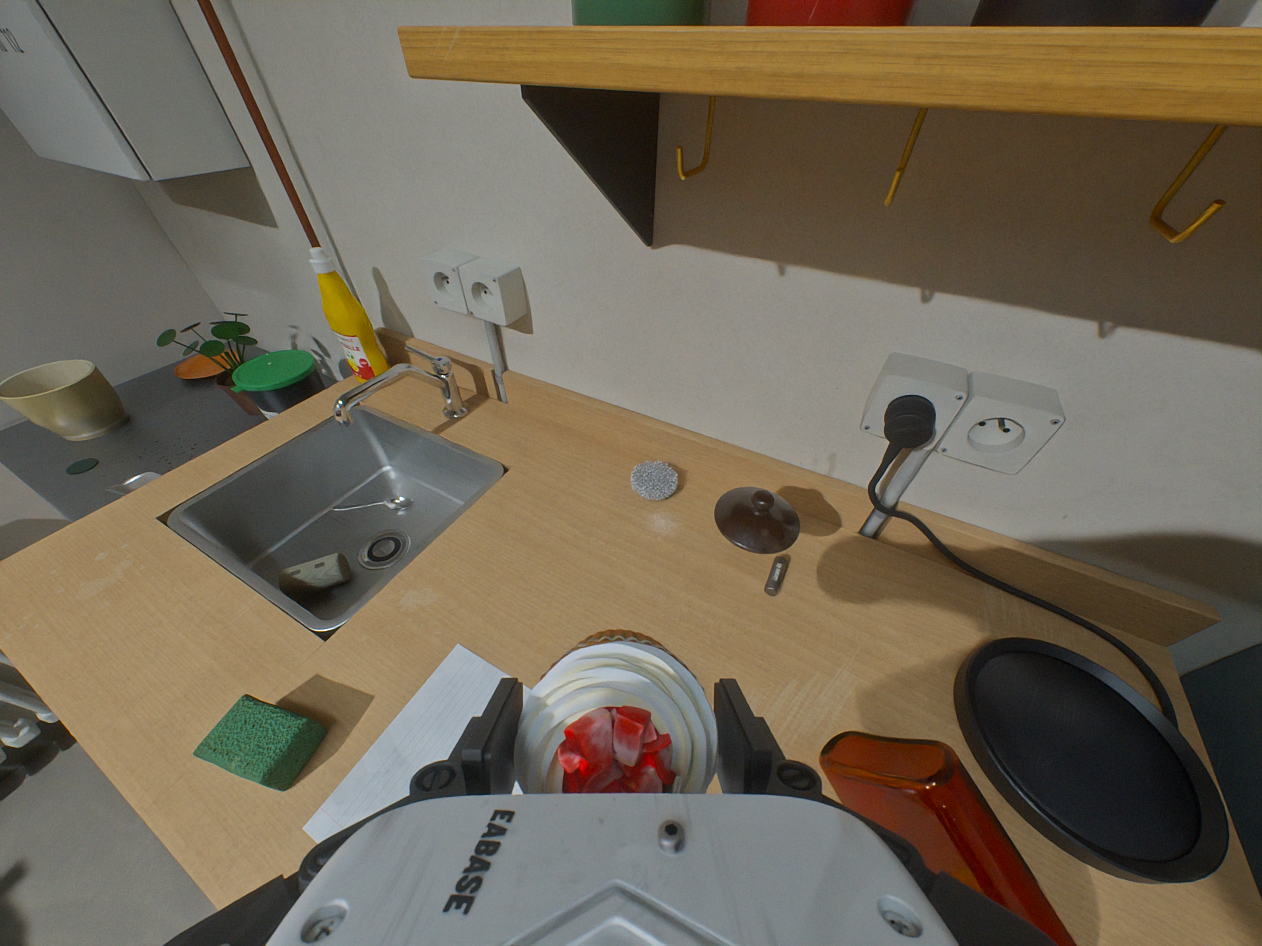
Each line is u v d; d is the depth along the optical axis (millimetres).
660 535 548
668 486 587
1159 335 329
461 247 605
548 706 131
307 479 700
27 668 419
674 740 132
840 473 538
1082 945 300
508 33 217
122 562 506
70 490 771
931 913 64
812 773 109
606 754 124
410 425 699
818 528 561
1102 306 334
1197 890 321
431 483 782
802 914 61
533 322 628
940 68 158
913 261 373
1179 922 309
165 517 564
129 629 449
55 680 412
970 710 386
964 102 160
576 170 462
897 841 93
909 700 412
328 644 441
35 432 883
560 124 291
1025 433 373
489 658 434
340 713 396
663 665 139
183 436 882
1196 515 388
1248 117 134
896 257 376
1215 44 129
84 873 963
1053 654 429
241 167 700
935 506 504
